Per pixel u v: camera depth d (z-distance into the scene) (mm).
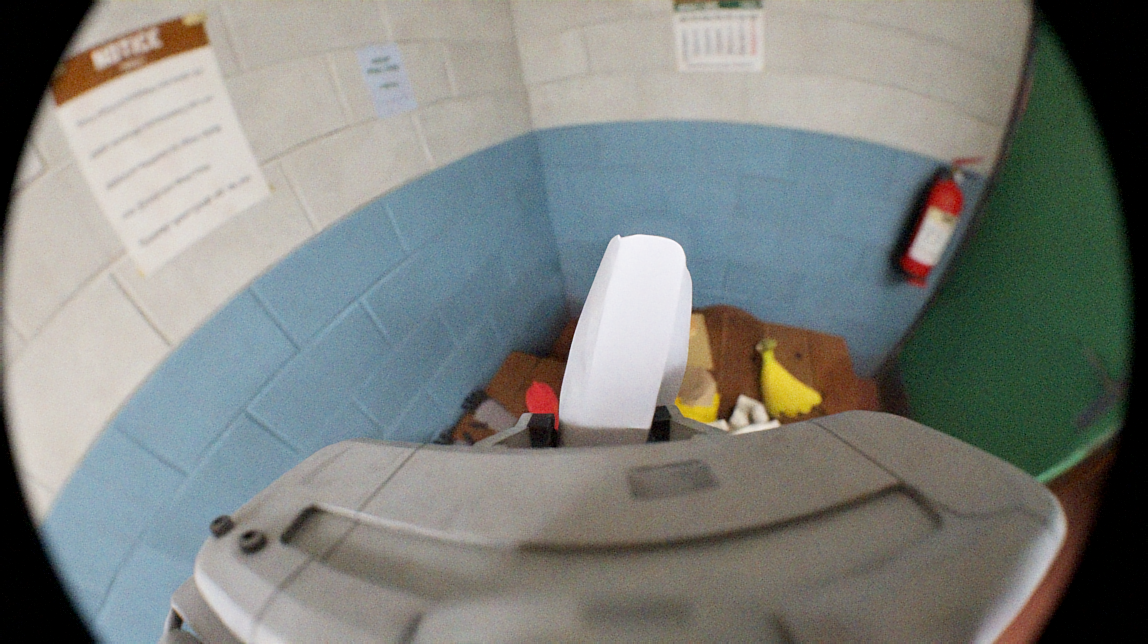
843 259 957
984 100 300
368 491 61
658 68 846
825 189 839
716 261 1274
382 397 794
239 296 412
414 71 634
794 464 56
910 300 865
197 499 312
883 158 649
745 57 689
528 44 939
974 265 549
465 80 800
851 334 1130
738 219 1102
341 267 622
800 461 56
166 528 233
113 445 171
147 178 201
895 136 580
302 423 567
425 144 753
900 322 946
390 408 826
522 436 114
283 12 291
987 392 425
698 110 890
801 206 930
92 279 145
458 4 653
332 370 639
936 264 716
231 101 292
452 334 1037
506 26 865
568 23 831
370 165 623
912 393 838
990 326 455
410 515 54
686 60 782
